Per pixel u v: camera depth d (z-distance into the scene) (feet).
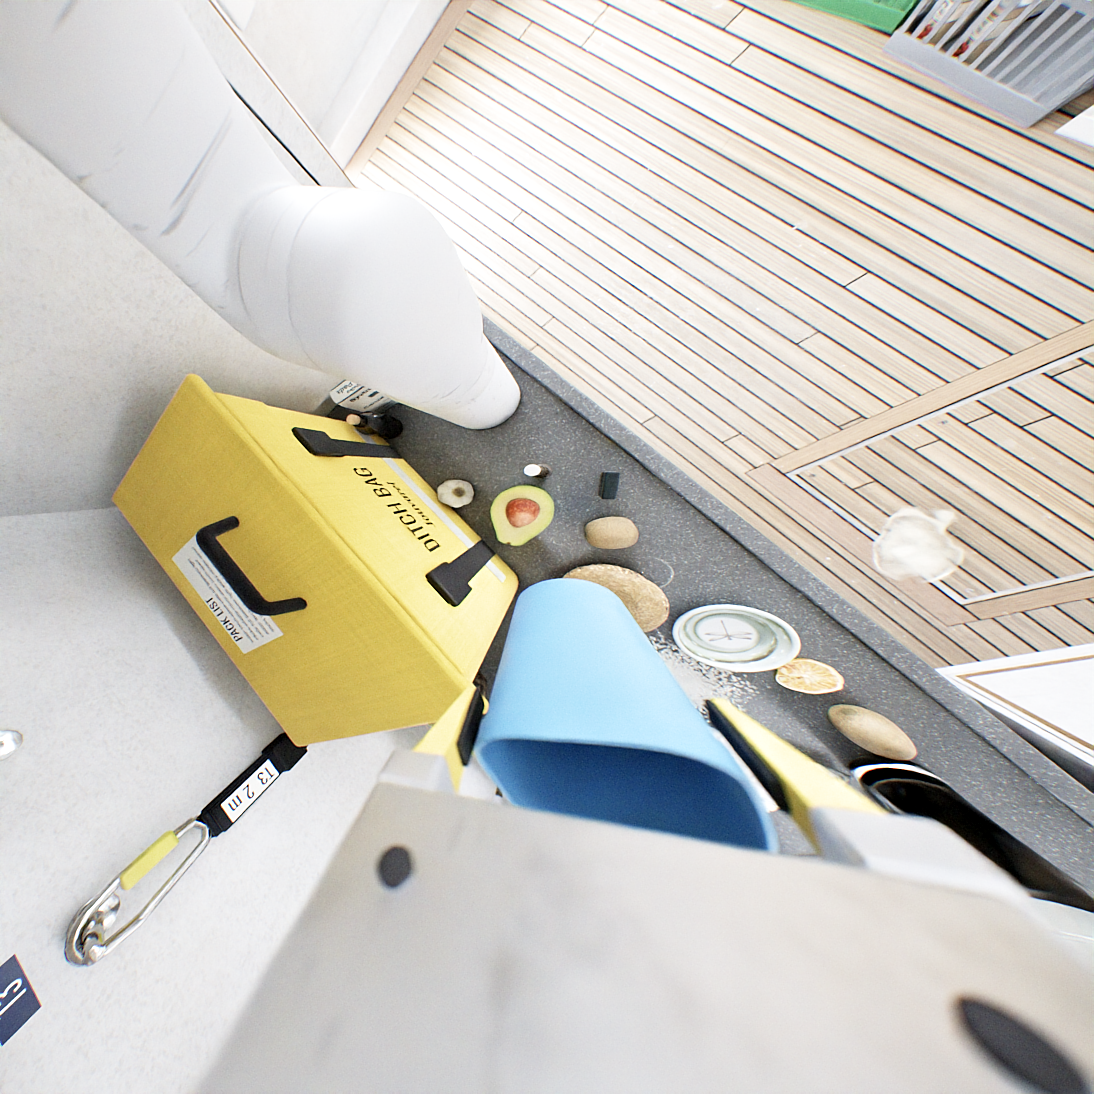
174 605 1.367
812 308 2.826
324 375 1.436
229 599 1.027
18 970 0.667
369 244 0.383
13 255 0.636
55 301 0.733
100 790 0.898
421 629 0.745
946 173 2.403
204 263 0.456
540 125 3.352
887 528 2.914
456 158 3.740
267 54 3.369
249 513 0.896
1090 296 2.265
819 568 3.166
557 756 0.403
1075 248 2.251
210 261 0.458
